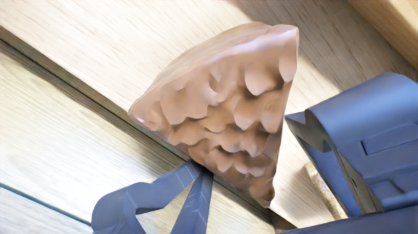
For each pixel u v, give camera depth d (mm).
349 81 151
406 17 101
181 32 136
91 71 151
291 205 225
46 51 144
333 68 146
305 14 129
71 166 160
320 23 132
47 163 149
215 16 131
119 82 155
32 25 135
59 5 129
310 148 91
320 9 128
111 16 132
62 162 157
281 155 189
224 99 86
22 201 125
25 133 153
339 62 144
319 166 82
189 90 86
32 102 174
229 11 129
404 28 107
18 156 139
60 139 169
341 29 133
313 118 51
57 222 130
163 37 138
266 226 300
